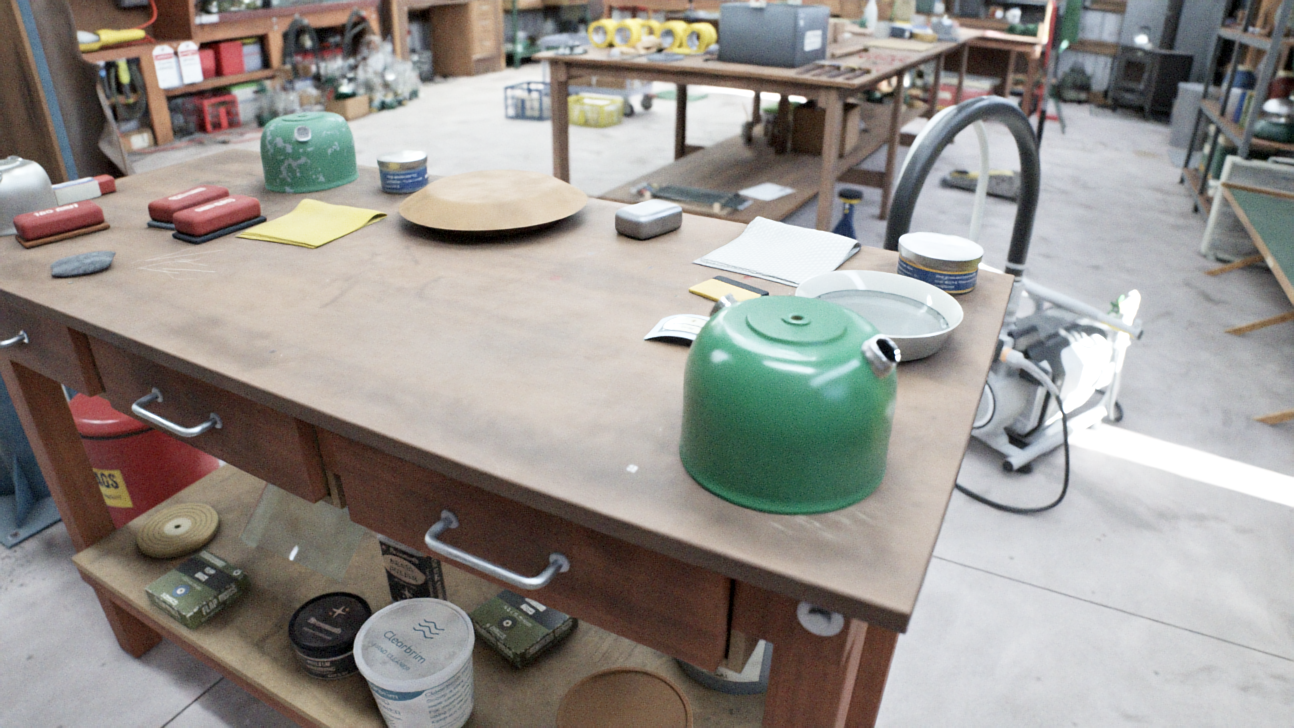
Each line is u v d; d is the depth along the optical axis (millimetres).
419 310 840
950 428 654
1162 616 1666
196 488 1525
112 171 1808
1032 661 1563
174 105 6488
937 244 931
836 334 547
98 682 1440
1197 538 1905
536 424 647
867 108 5821
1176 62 7622
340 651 1110
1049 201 4735
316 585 1305
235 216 1068
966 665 1559
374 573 1339
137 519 1431
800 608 555
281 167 1229
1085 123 7520
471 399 679
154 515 1417
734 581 592
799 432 520
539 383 706
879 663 1212
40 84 1555
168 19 2713
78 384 936
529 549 637
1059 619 1667
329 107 6405
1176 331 3058
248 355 743
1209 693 1471
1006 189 4671
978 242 3943
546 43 6552
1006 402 2073
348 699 1101
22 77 1563
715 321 574
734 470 549
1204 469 2183
